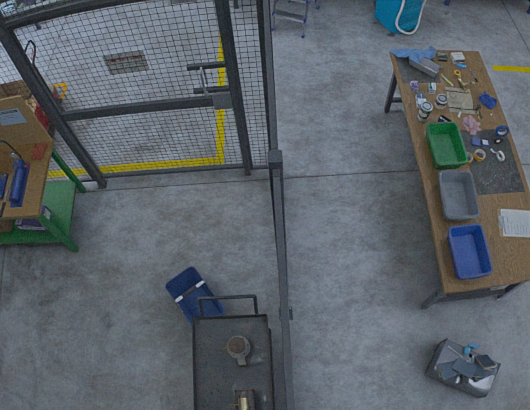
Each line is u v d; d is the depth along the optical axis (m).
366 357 3.524
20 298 3.789
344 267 3.879
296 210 4.134
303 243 3.990
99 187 4.294
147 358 3.558
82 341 3.618
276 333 3.641
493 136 3.477
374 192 4.194
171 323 3.694
